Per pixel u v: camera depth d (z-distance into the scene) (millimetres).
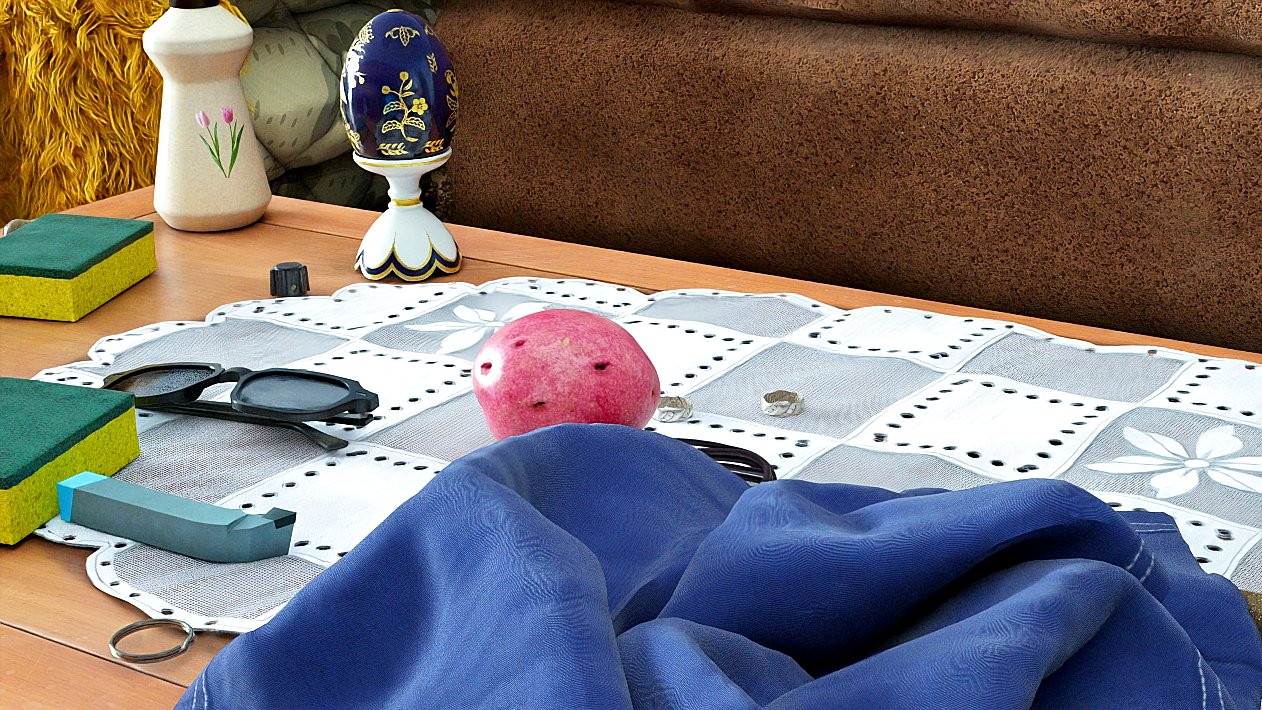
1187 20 1279
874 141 1428
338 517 845
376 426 947
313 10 1729
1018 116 1362
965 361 1007
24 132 1646
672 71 1508
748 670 638
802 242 1505
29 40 1602
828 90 1430
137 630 747
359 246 1253
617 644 605
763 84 1464
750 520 686
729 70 1477
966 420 933
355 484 879
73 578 802
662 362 1018
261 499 866
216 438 932
